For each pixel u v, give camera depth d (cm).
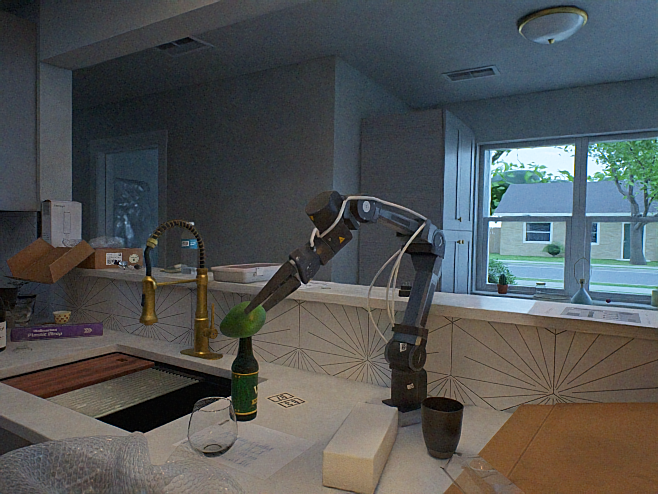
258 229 318.8
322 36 258.2
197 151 348.3
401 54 282.2
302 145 298.4
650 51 270.7
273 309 148.7
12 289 194.5
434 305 117.3
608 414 90.5
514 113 360.6
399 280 302.1
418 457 88.8
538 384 108.2
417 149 294.0
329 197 88.0
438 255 112.1
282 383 130.2
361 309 132.1
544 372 107.4
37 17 221.6
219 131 336.2
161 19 175.7
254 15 170.3
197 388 148.5
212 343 163.2
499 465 75.9
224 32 255.3
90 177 417.5
